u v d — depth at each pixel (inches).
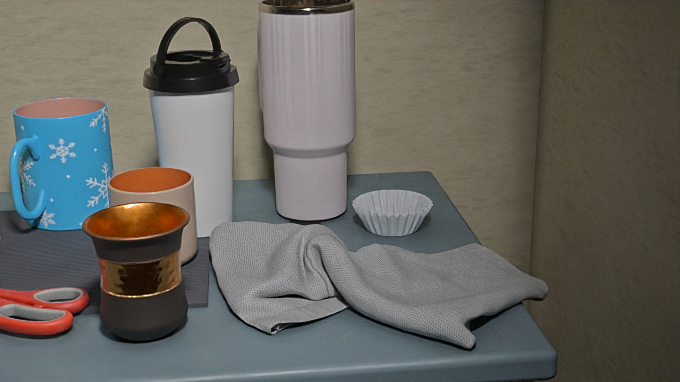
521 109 48.11
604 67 39.32
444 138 48.11
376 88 46.84
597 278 41.30
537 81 47.73
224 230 35.58
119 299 28.79
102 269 28.90
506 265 35.01
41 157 37.48
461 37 46.53
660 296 35.12
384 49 46.26
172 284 29.24
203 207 37.01
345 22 37.00
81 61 44.70
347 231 38.46
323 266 32.80
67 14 43.94
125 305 28.78
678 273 33.57
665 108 33.93
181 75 35.09
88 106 40.36
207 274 34.11
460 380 28.53
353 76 38.32
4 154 45.68
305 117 37.45
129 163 46.56
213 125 35.99
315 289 31.92
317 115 37.46
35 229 38.71
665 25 33.60
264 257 34.91
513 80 47.56
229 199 37.81
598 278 41.19
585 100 41.64
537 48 47.18
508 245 50.48
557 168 45.76
